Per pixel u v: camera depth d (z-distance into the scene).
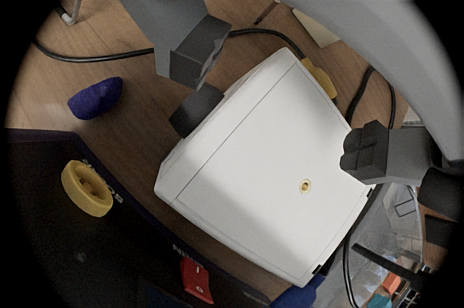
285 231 0.121
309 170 0.123
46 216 0.055
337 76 0.254
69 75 0.156
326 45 0.228
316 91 0.121
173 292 0.096
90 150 0.166
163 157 0.196
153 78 0.187
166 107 0.194
